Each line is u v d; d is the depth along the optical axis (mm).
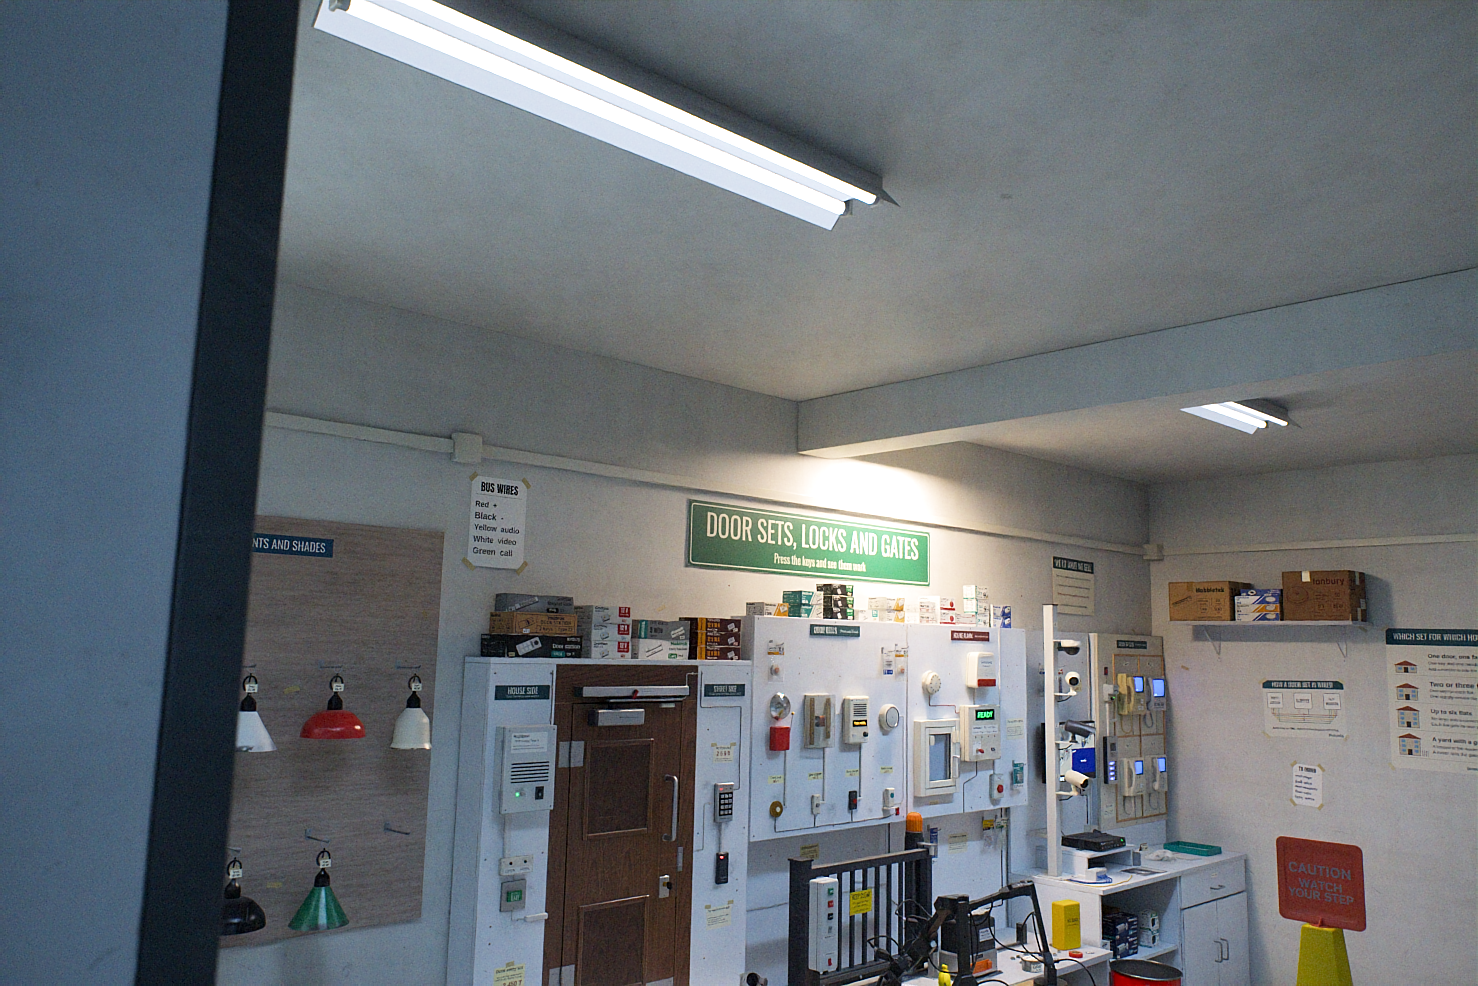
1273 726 6167
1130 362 3694
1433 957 5498
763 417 4661
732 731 4161
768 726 4315
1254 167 2418
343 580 3365
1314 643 6064
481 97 2186
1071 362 3855
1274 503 6303
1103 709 6149
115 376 589
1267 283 3161
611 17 1897
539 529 3869
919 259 3032
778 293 3349
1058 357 3895
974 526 5562
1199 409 4477
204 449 616
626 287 3326
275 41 664
